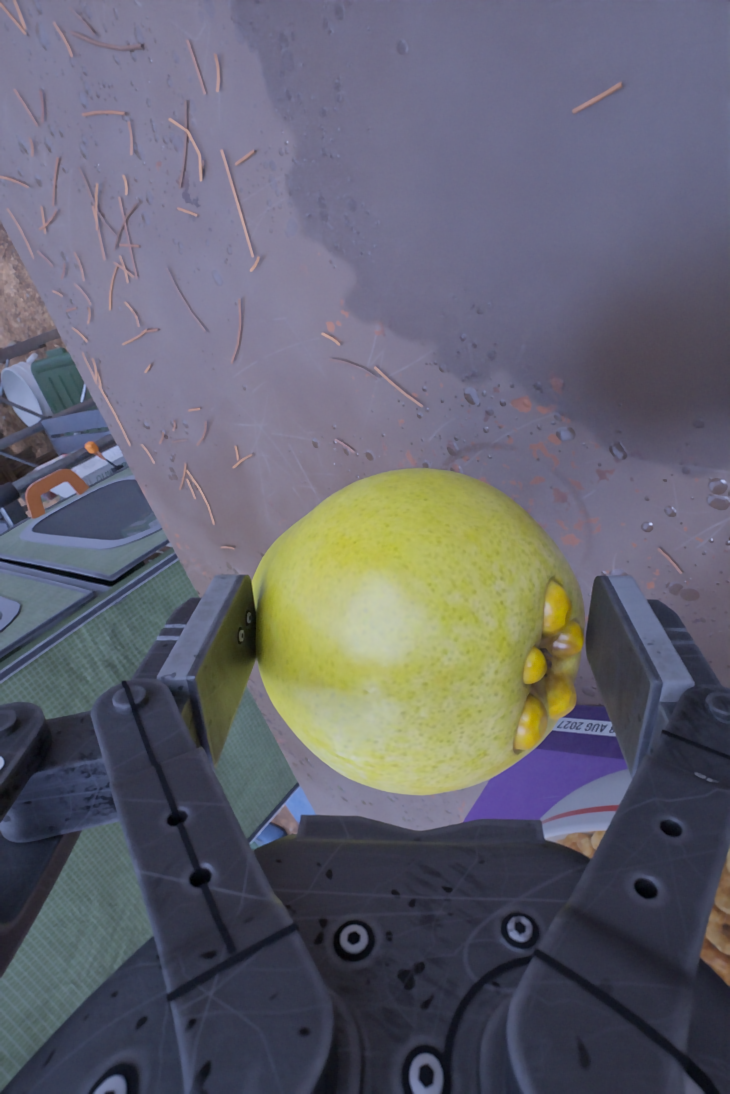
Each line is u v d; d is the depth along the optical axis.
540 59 0.160
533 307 0.197
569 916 0.060
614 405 0.198
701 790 0.075
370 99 0.191
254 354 0.286
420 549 0.120
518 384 0.214
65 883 0.493
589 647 0.140
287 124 0.213
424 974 0.063
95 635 0.515
